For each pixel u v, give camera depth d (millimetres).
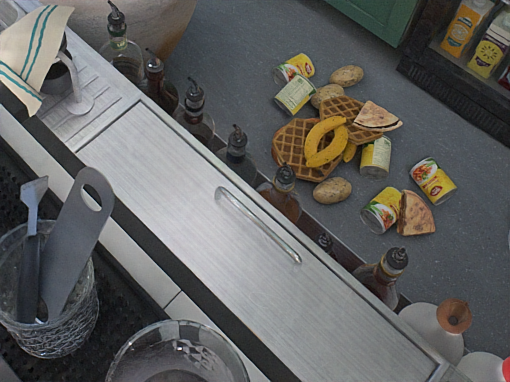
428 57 1918
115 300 603
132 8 1552
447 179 1757
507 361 809
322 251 876
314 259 872
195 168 951
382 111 1859
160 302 605
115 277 616
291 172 965
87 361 570
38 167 688
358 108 1902
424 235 1732
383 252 1701
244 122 1938
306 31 2160
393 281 900
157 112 1005
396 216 1708
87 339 577
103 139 978
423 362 795
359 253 1699
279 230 896
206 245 880
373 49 2119
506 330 1587
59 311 539
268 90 2011
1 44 922
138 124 995
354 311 831
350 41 2138
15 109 734
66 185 676
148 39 1674
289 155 1790
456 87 1902
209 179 941
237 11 2208
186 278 621
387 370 789
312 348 803
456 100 1934
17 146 703
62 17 958
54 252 534
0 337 581
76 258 517
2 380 545
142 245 640
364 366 791
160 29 1666
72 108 1016
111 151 966
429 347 803
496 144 1909
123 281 613
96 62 1082
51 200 660
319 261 870
